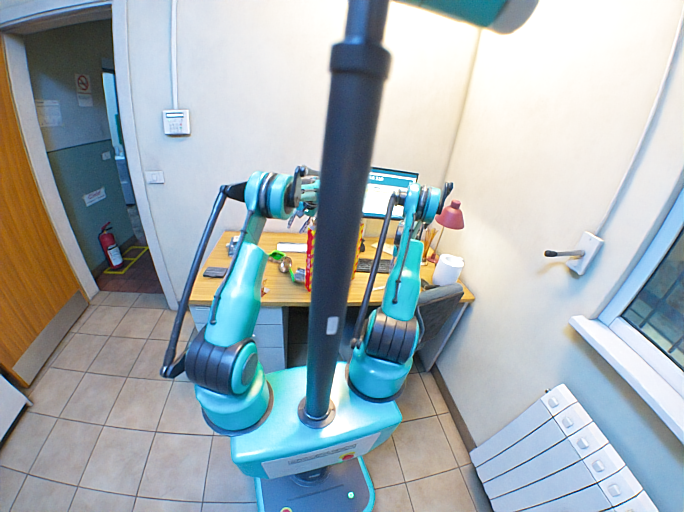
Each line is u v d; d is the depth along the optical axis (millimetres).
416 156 1435
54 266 1206
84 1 609
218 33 893
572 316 705
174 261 1536
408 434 1225
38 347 1014
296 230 1583
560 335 745
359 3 142
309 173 484
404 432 1234
